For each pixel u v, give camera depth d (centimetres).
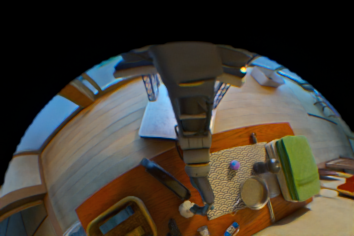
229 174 49.0
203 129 24.4
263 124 42.5
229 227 54.4
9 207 42.3
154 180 47.8
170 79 8.1
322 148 118.0
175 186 32.3
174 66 6.2
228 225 55.5
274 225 56.3
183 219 53.2
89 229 44.7
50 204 114.5
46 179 103.1
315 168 38.8
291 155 36.9
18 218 105.2
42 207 113.0
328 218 38.5
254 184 50.8
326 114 85.2
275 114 104.7
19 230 111.8
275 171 37.9
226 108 103.7
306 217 48.2
